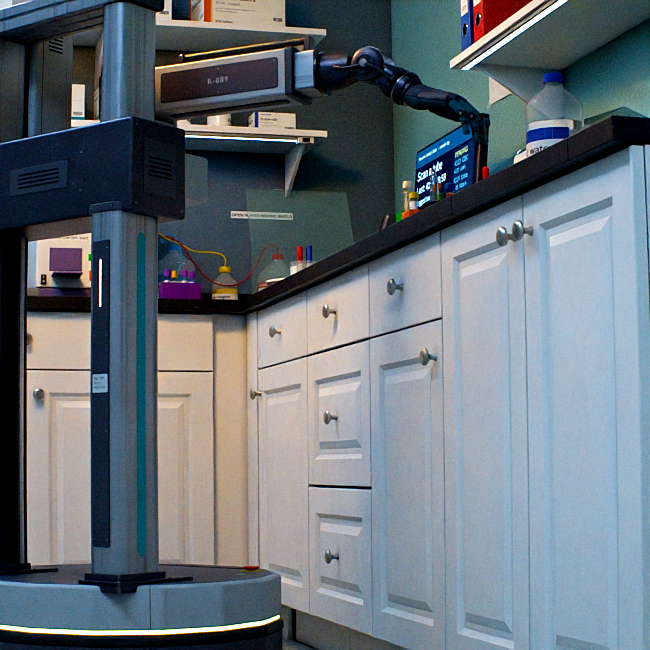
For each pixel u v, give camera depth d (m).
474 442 2.423
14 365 2.853
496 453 2.330
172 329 3.976
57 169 2.720
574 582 2.041
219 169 4.695
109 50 2.674
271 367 3.780
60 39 2.997
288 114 4.582
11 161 2.798
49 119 2.960
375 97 4.855
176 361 3.970
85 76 4.609
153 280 2.672
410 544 2.720
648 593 1.850
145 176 2.639
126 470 2.583
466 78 4.220
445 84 4.388
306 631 3.780
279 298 3.681
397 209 4.810
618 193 1.934
